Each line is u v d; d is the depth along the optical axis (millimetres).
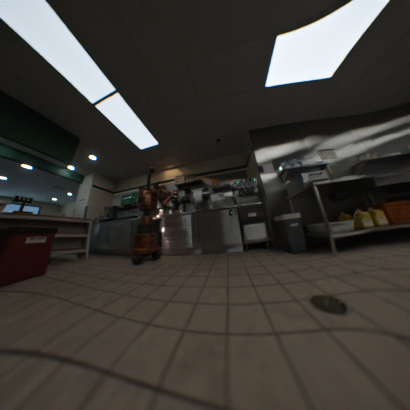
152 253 1837
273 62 1239
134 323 449
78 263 1578
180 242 2088
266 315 455
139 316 500
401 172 989
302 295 541
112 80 1252
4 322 458
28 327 409
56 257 2002
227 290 730
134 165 3206
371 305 369
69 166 2719
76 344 325
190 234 2088
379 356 245
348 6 901
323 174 1330
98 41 924
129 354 299
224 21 906
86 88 1253
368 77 1372
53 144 1561
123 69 1169
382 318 322
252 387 213
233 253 1868
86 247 1908
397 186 1344
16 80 1115
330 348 263
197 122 2116
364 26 1001
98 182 3345
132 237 2378
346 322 325
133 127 2019
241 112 1975
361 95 1593
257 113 2003
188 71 1315
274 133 2237
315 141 2001
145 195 1914
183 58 1172
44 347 328
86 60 1019
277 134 2216
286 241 1466
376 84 1459
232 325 426
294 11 879
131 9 804
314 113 1980
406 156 1435
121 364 270
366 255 819
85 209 2869
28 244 925
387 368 231
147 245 1713
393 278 494
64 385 245
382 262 656
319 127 2057
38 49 943
